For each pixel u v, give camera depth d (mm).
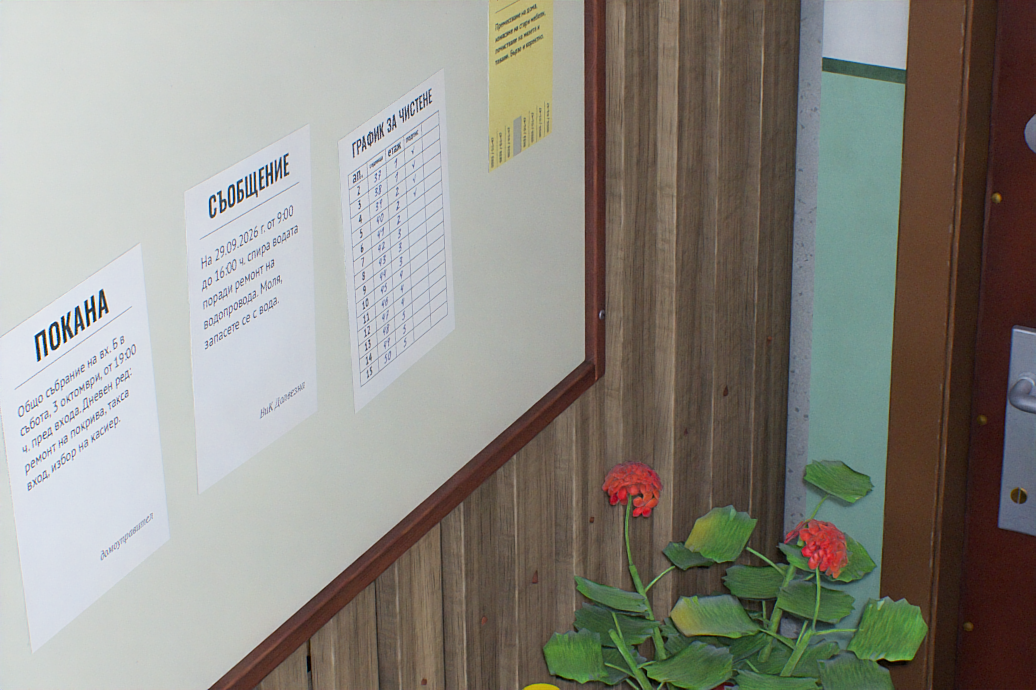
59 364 1654
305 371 1918
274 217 1842
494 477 2262
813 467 2365
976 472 2916
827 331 2865
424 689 2222
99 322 1683
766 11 2594
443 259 2070
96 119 1642
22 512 1649
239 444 1858
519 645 2371
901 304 2798
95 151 1647
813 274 2846
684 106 2462
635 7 2331
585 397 2394
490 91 2086
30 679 1692
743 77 2576
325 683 2085
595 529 2469
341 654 2082
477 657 2299
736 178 2608
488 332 2165
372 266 1975
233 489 1864
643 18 2350
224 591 1880
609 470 2503
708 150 2560
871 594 2966
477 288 2133
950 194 2725
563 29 2180
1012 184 2768
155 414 1758
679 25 2417
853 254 2815
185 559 1827
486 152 2102
